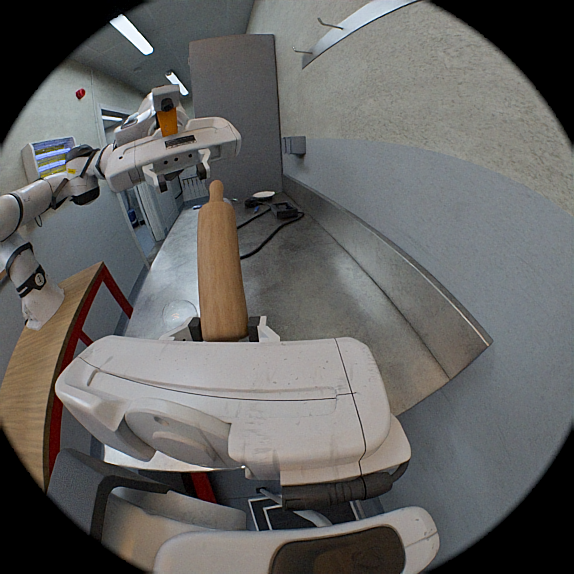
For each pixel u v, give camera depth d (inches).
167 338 5.06
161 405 2.22
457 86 3.94
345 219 18.67
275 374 3.63
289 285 16.48
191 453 2.45
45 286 11.59
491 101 2.87
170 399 2.97
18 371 6.04
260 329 5.67
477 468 5.42
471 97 3.69
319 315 13.88
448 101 5.01
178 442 2.27
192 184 154.12
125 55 21.97
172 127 7.27
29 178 14.03
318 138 20.38
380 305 14.19
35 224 19.59
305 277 17.17
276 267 18.50
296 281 16.82
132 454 2.44
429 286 10.23
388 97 8.57
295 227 25.06
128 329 13.22
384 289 15.06
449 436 8.94
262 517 16.40
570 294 2.17
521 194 3.80
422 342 11.30
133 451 2.32
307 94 18.43
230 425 2.56
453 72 3.53
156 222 102.79
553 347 2.90
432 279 10.23
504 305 5.85
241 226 26.32
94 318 41.51
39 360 7.89
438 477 8.79
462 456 7.14
